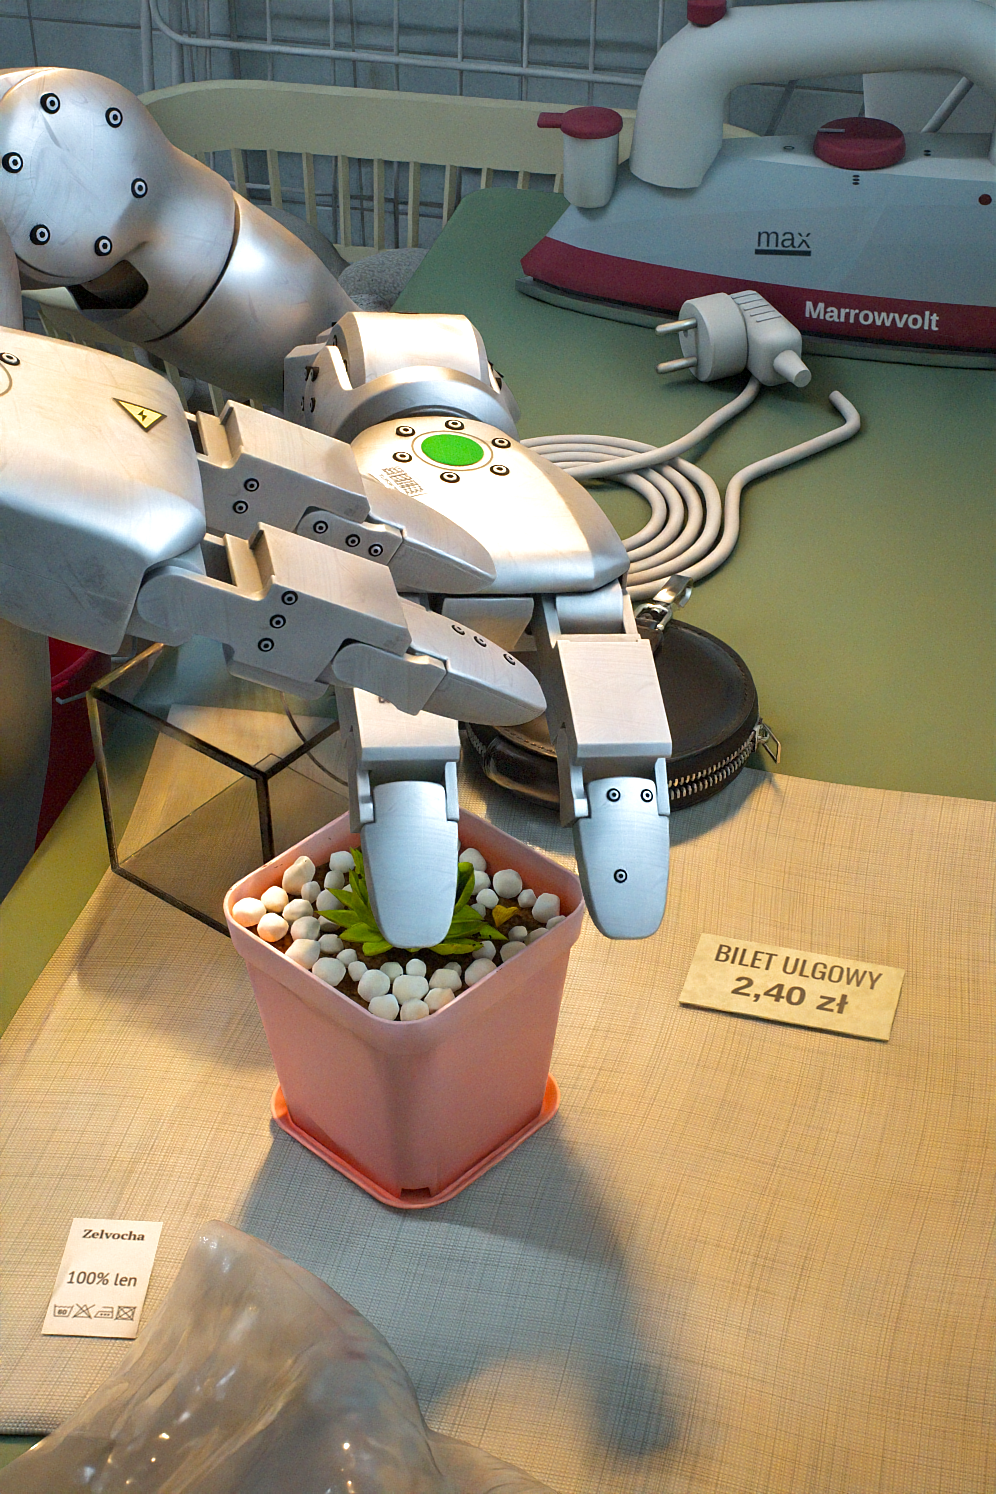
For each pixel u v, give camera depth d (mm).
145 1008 778
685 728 843
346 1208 711
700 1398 655
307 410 759
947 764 874
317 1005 673
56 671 2248
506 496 687
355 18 2145
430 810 633
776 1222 704
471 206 1242
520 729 845
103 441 537
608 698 651
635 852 644
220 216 859
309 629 545
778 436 1057
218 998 781
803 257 1095
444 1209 710
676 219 1110
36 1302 684
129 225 826
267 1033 713
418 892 629
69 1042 766
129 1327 676
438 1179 708
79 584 524
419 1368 664
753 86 2085
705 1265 692
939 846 834
